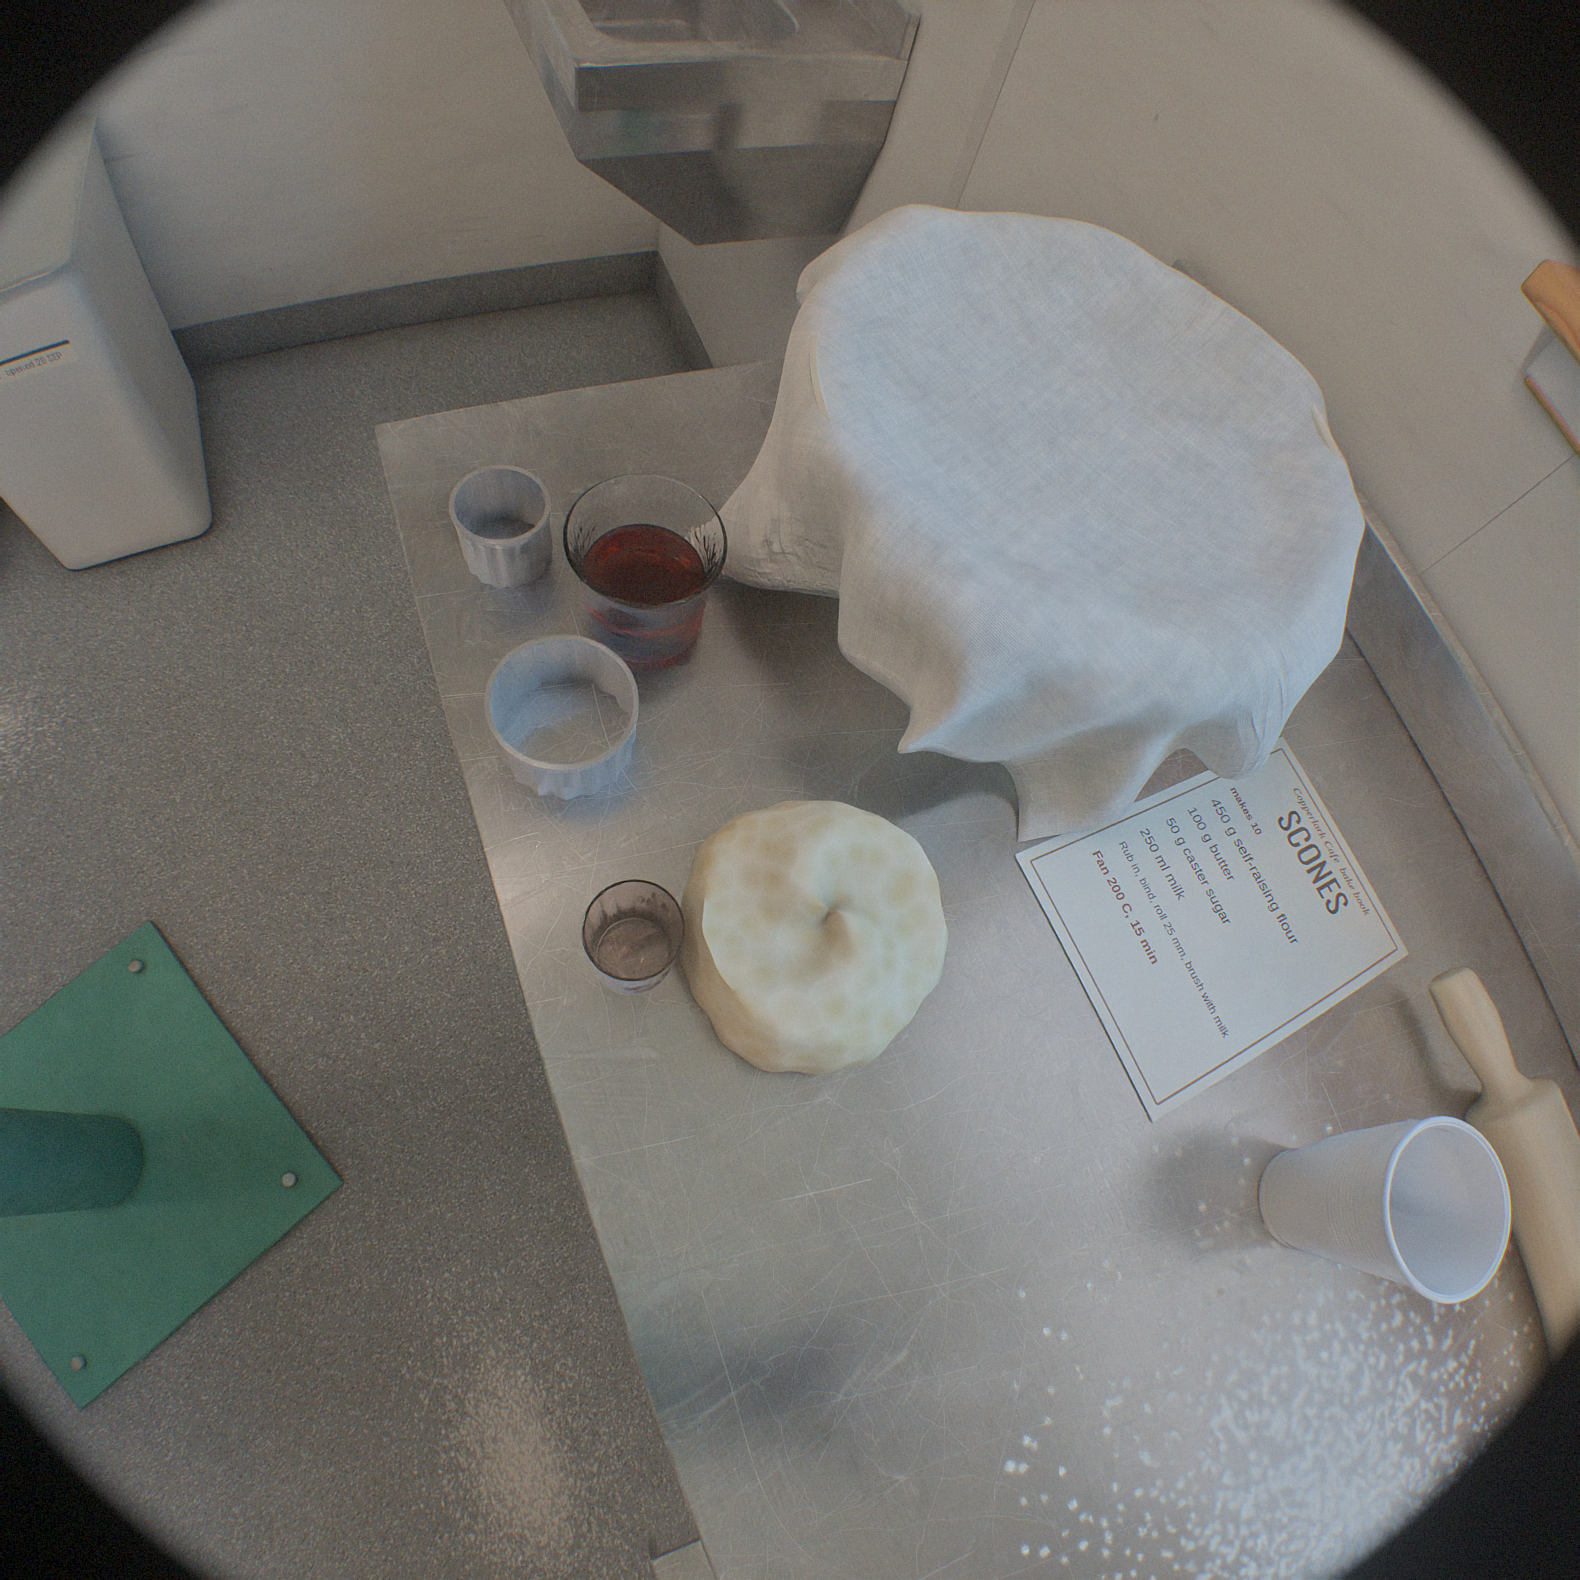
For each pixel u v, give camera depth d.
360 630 1.409
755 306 1.366
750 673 0.469
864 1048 0.358
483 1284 1.089
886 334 0.398
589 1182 0.362
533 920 0.400
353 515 1.490
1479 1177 0.338
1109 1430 0.355
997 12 0.680
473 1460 1.005
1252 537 0.398
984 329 0.424
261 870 1.238
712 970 0.354
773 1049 0.352
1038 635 0.335
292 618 1.397
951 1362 0.357
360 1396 1.010
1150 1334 0.374
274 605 1.400
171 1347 0.985
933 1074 0.404
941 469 0.379
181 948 1.176
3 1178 0.760
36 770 1.227
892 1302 0.363
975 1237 0.379
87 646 1.316
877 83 0.829
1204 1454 0.356
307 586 1.423
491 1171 1.144
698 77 0.764
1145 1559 0.334
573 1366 1.069
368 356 1.632
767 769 0.449
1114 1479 0.347
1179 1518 0.343
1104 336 0.441
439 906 1.265
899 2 0.773
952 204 0.834
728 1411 0.336
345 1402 1.003
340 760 1.322
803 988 0.347
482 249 1.586
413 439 0.490
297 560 1.438
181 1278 1.010
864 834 0.377
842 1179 0.380
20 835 1.188
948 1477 0.338
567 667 0.437
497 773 0.423
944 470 0.380
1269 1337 0.380
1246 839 0.482
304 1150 1.100
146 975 1.142
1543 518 0.428
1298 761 0.512
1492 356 0.425
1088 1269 0.381
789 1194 0.374
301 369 1.595
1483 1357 0.389
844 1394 0.346
